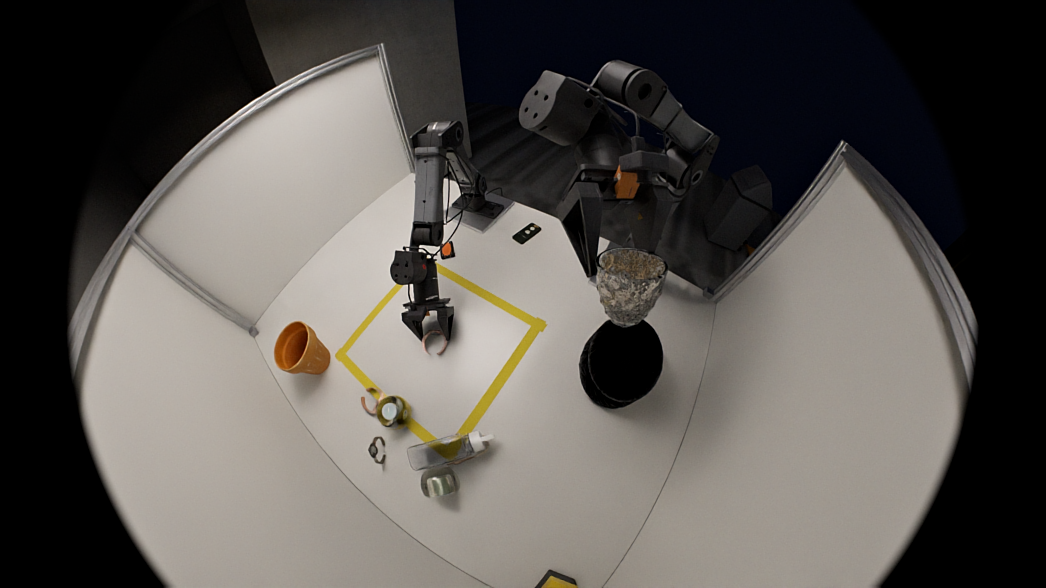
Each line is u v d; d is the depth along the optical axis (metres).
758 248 0.482
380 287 0.716
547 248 0.787
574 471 0.481
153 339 0.146
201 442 0.153
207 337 0.341
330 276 0.742
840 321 0.189
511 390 0.574
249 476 0.202
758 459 0.246
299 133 0.504
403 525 0.404
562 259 0.766
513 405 0.556
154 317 0.167
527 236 0.803
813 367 0.221
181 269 0.313
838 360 0.174
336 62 0.432
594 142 0.247
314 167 0.625
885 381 0.085
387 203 0.925
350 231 0.850
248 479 0.195
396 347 0.622
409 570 0.277
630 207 0.293
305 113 0.479
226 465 0.173
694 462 0.403
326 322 0.654
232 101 0.635
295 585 0.104
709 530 0.238
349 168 0.754
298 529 0.197
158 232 0.206
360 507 0.375
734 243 1.921
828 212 0.247
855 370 0.138
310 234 0.744
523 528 0.416
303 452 0.394
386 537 0.336
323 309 0.677
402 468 0.474
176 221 0.254
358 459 0.473
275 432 0.362
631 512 0.424
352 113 0.625
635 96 0.212
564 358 0.613
